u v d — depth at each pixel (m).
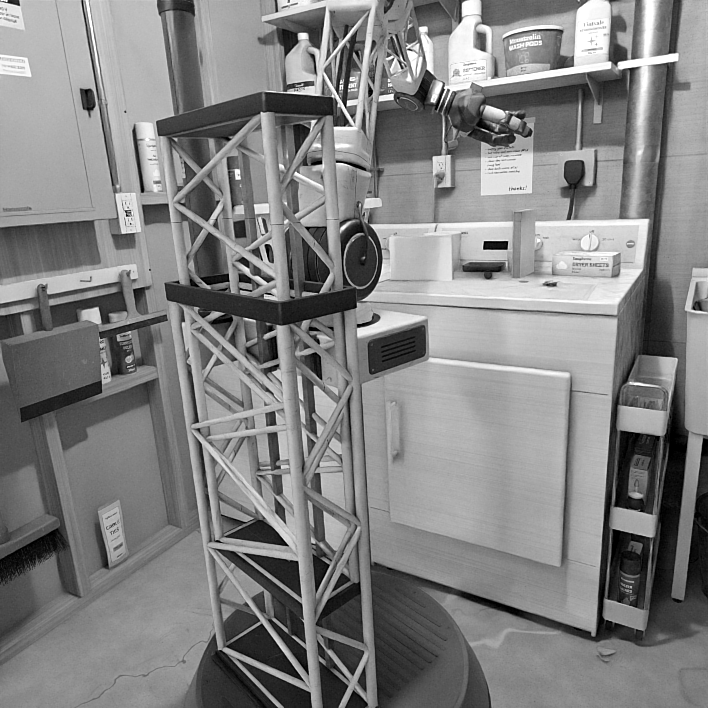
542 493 1.464
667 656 1.485
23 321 1.534
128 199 1.705
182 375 0.994
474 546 1.647
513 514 1.522
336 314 0.822
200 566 1.946
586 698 1.378
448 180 2.188
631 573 1.506
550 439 1.416
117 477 1.924
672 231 1.900
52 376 1.553
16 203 1.363
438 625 1.214
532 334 1.400
